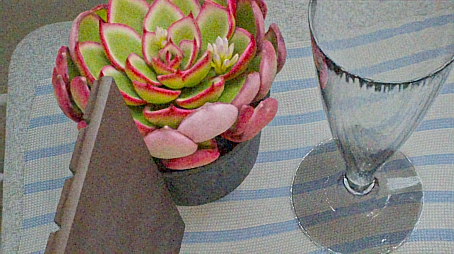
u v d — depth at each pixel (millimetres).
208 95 323
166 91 327
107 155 267
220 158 349
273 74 335
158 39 344
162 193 349
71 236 243
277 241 401
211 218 410
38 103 447
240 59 332
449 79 431
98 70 342
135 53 353
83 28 346
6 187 432
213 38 352
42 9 552
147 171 320
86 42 339
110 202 277
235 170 381
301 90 435
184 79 333
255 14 341
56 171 429
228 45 349
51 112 444
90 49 342
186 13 359
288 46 448
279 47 344
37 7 550
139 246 323
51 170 430
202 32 354
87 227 257
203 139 324
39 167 430
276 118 430
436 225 397
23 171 432
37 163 431
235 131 332
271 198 411
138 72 332
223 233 407
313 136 424
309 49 446
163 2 352
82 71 329
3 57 606
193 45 342
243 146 353
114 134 271
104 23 338
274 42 352
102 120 257
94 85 263
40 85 451
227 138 346
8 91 457
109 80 262
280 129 426
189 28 348
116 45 346
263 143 423
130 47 352
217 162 348
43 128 440
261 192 413
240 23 359
